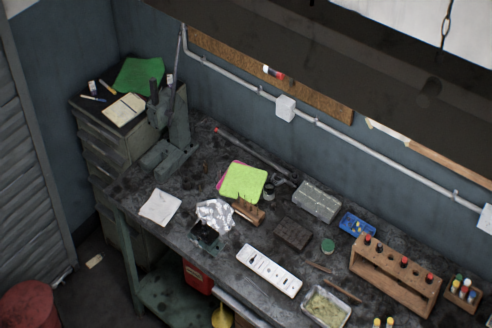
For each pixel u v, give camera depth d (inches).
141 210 105.24
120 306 134.56
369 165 100.05
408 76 33.36
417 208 97.87
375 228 101.30
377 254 92.51
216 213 103.61
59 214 130.76
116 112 115.11
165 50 121.18
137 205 106.37
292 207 105.77
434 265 97.40
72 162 133.14
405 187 97.26
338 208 104.15
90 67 127.18
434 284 88.84
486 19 74.15
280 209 105.49
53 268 136.32
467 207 91.01
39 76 116.43
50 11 113.00
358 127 97.33
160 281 129.29
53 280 137.41
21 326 112.56
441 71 32.44
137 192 108.41
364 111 34.99
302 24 36.48
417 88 33.37
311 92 98.11
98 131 114.99
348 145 100.89
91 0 120.61
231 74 110.74
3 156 113.50
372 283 94.94
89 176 129.86
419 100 31.76
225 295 98.11
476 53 77.31
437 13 78.04
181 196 107.69
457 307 92.23
